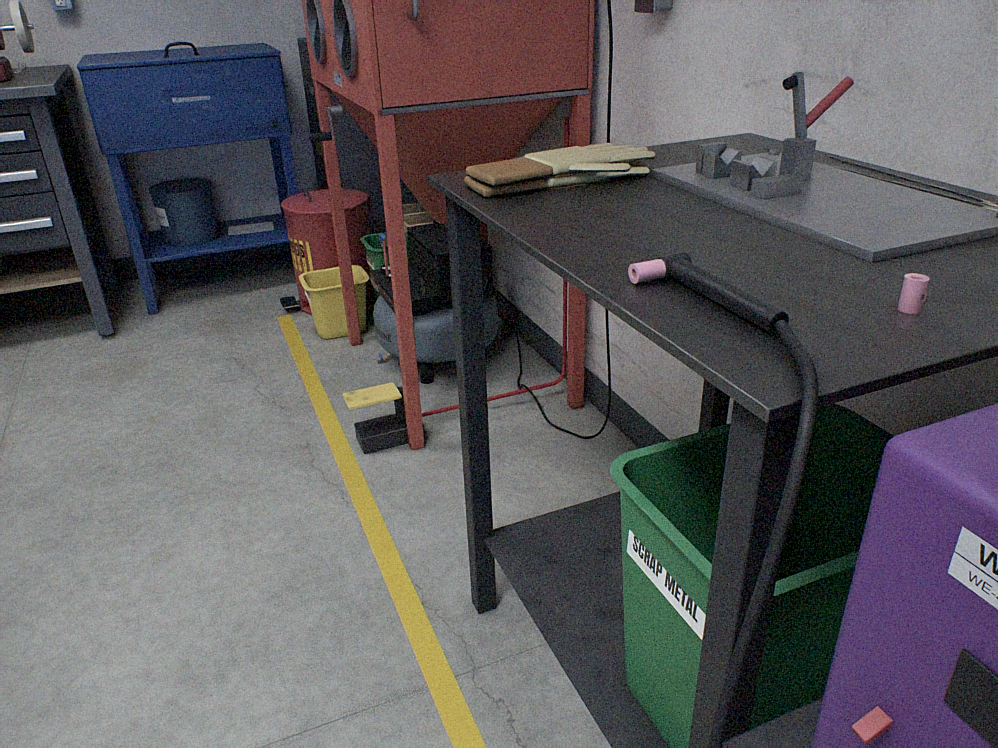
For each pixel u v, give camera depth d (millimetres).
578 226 904
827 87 1195
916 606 429
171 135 2666
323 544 1712
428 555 1669
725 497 634
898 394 1192
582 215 943
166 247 2937
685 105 1531
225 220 3299
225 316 2869
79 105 2914
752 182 946
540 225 913
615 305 697
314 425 2161
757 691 876
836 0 1145
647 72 1626
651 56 1601
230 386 2382
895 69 1078
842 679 500
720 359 595
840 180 1001
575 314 2049
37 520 1823
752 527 612
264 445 2079
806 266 765
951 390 1103
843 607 863
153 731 1303
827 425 1095
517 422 2139
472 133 1800
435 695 1345
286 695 1359
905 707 453
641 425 1968
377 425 2056
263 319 2832
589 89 1788
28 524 1810
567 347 2293
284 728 1300
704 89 1467
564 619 1250
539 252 830
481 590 1486
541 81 1735
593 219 927
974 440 416
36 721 1328
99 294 2644
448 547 1690
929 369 580
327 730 1293
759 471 586
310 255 2727
